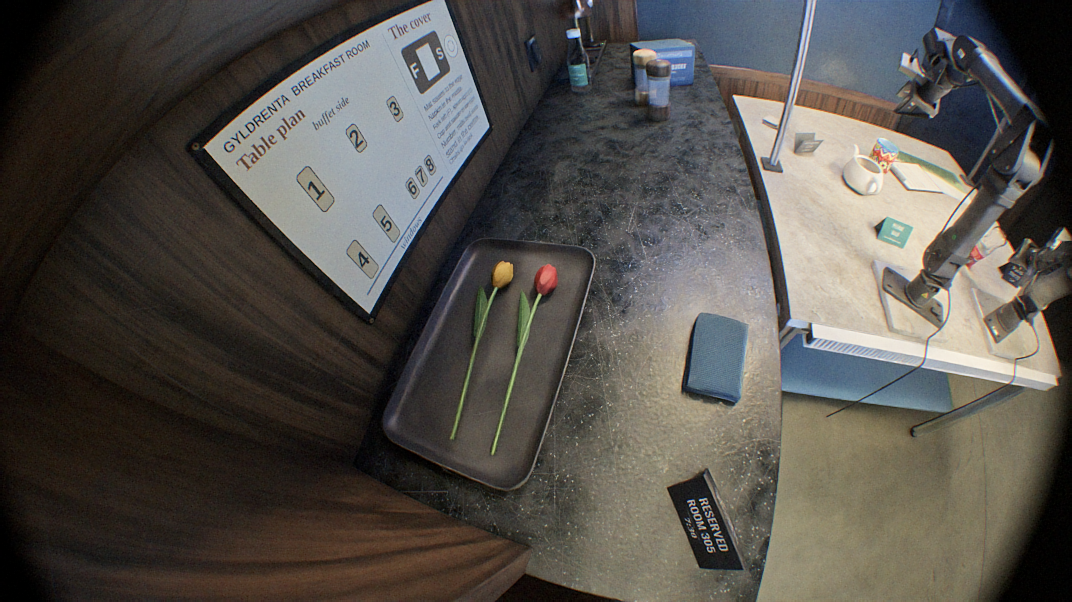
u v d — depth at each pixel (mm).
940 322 341
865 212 551
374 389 391
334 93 252
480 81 497
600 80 770
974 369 283
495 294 421
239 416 219
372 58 279
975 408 404
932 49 189
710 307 355
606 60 864
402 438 355
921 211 490
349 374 348
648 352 348
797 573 664
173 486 82
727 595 195
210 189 174
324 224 283
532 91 713
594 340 373
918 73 245
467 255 480
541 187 548
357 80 272
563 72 825
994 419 485
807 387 811
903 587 426
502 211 537
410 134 369
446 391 381
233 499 110
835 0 486
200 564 55
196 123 147
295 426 279
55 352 75
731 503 242
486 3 449
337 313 323
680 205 450
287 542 103
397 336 423
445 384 386
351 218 314
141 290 136
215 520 83
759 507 230
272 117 202
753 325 327
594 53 904
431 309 460
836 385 775
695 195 454
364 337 366
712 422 289
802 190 639
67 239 80
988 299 296
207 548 64
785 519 785
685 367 324
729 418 285
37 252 50
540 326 396
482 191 577
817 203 606
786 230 593
